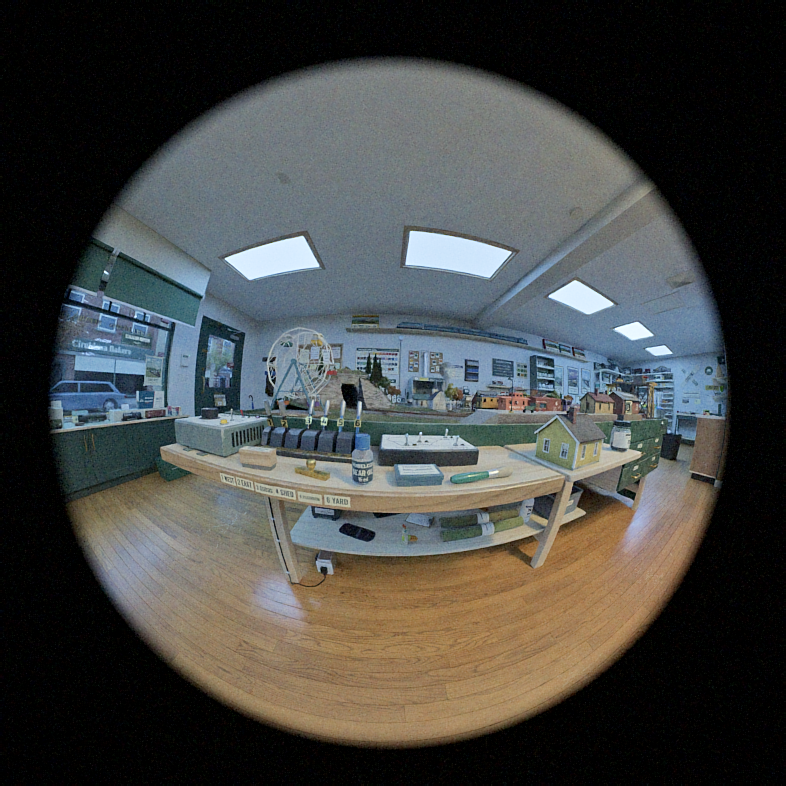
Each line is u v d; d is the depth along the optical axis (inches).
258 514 41.83
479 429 18.89
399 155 24.63
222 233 40.22
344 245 64.65
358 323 138.87
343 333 142.37
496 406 30.75
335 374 25.73
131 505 19.16
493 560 29.99
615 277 40.21
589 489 48.09
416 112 11.98
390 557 34.08
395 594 23.98
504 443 18.99
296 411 26.39
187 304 50.84
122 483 23.11
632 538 17.12
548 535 24.00
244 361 128.45
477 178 28.31
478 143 17.29
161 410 45.98
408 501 9.02
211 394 94.79
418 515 37.42
